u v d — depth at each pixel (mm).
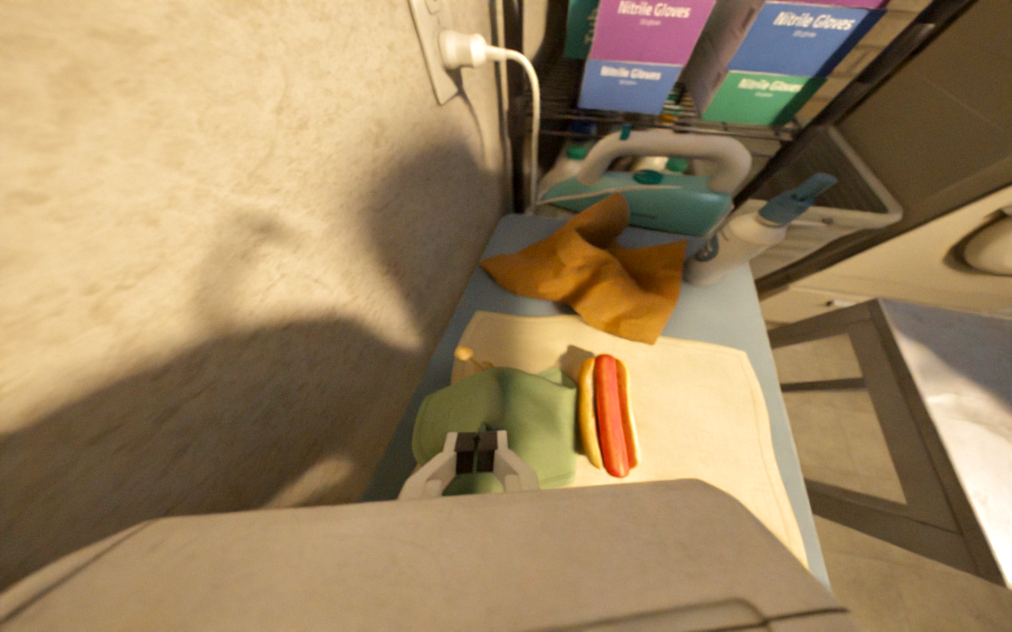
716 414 253
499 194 517
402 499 92
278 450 180
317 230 166
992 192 555
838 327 411
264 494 178
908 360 316
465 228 396
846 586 790
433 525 77
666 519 85
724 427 246
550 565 69
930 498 266
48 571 59
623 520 83
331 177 165
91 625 52
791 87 335
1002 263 668
